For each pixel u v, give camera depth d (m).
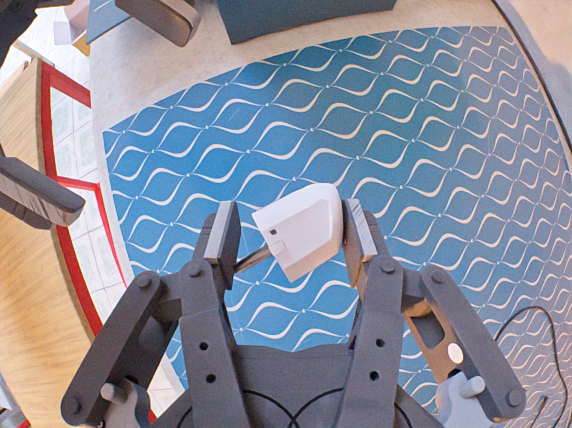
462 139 0.213
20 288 0.266
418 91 0.216
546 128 0.211
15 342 0.265
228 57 0.223
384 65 0.217
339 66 0.218
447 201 0.212
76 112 1.062
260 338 0.213
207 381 0.050
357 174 0.215
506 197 0.210
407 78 0.216
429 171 0.213
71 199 0.067
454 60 0.216
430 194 0.213
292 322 0.213
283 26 0.210
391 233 0.213
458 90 0.215
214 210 0.217
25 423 0.811
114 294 1.027
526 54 0.214
